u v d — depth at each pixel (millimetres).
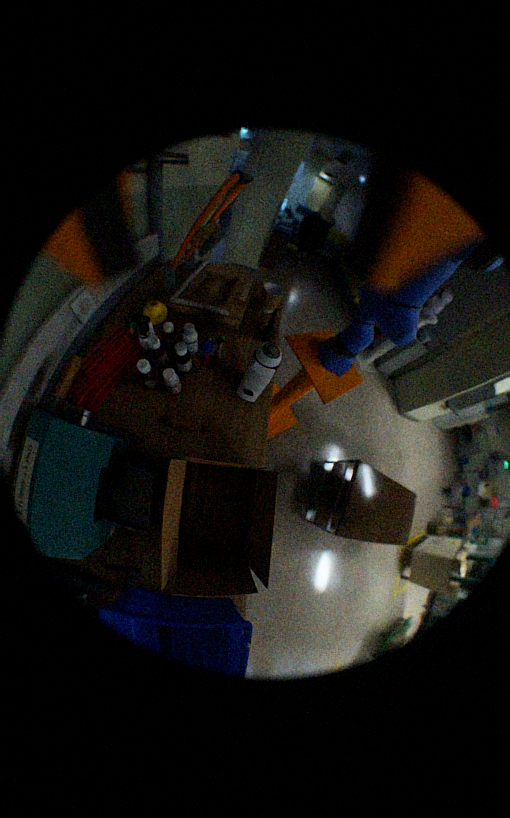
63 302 204
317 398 1724
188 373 456
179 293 472
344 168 2302
